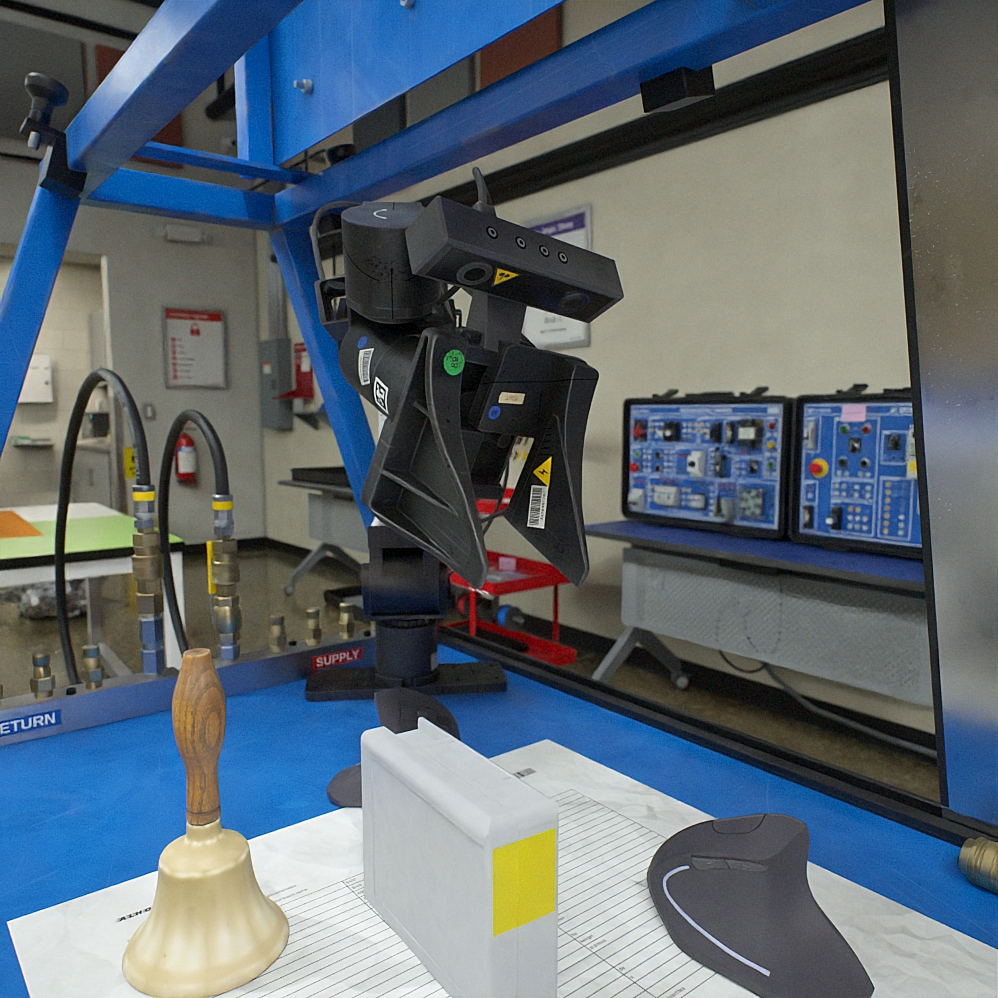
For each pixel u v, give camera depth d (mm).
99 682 731
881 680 2367
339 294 552
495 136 560
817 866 498
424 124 611
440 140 596
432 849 393
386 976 402
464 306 4667
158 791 599
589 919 447
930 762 2767
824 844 524
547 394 456
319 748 675
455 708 765
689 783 610
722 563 2692
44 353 8055
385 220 451
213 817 412
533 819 364
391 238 443
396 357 467
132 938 418
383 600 768
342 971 406
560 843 525
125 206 748
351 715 748
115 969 407
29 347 702
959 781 516
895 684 2336
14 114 5705
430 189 4848
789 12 387
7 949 423
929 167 412
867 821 553
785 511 2750
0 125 5659
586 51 477
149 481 744
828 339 2959
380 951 420
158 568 749
